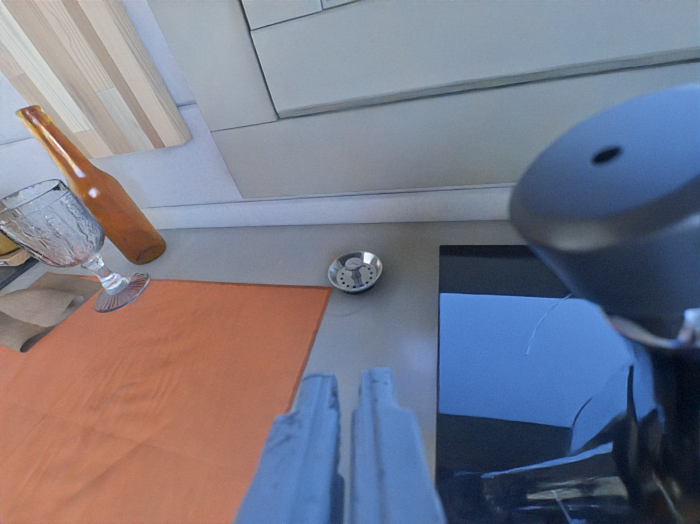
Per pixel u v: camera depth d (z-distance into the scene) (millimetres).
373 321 288
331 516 72
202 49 290
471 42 225
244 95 313
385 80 257
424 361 247
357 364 257
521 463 133
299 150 344
